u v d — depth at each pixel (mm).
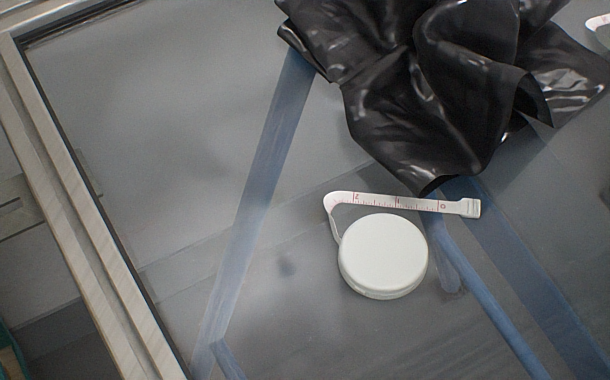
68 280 1278
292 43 662
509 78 563
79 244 576
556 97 643
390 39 666
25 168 604
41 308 1297
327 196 606
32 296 1263
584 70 650
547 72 646
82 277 565
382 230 582
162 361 538
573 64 651
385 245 577
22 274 1213
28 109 627
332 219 591
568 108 642
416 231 582
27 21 667
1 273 1188
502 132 588
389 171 596
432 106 632
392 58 630
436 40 584
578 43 671
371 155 606
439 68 593
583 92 645
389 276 567
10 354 1169
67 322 1347
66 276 1268
